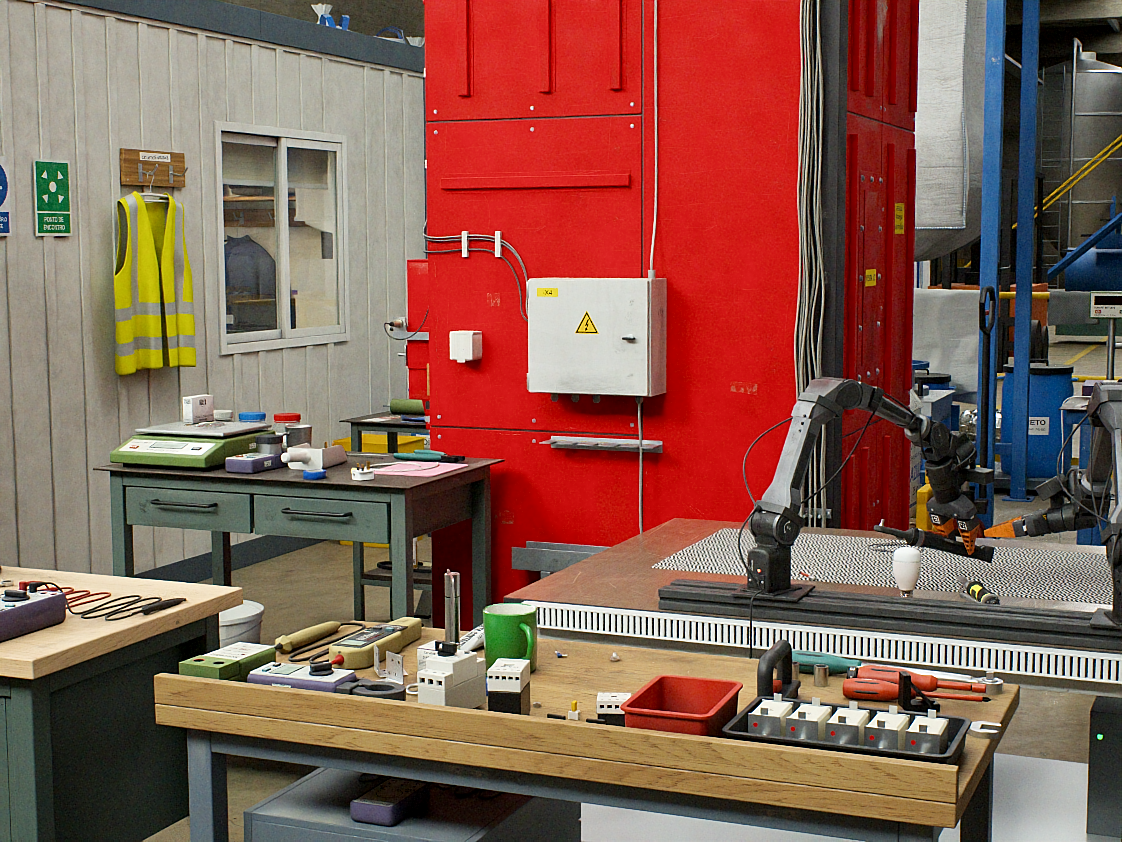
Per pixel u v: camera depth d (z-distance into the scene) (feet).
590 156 14.301
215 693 7.401
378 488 13.273
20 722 8.005
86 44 20.521
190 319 22.056
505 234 14.688
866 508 14.903
